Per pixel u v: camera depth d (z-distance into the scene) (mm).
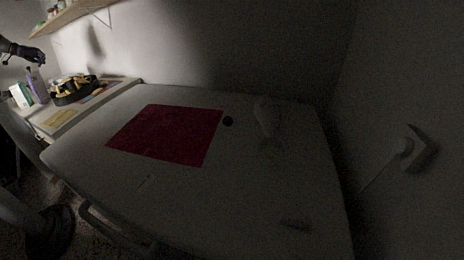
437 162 138
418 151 161
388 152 267
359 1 374
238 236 232
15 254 429
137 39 685
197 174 333
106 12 600
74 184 269
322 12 449
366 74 382
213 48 649
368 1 323
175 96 638
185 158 367
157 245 221
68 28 688
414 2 157
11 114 592
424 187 154
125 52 747
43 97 552
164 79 808
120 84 747
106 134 423
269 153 361
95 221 229
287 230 239
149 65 772
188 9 556
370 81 361
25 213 487
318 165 361
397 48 239
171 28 623
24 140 724
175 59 721
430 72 156
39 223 572
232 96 647
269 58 621
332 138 593
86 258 650
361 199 328
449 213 96
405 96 226
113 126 458
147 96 641
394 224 196
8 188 687
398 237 175
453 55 105
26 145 745
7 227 532
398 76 246
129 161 346
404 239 160
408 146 177
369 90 366
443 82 131
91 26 664
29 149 774
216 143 415
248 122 499
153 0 545
